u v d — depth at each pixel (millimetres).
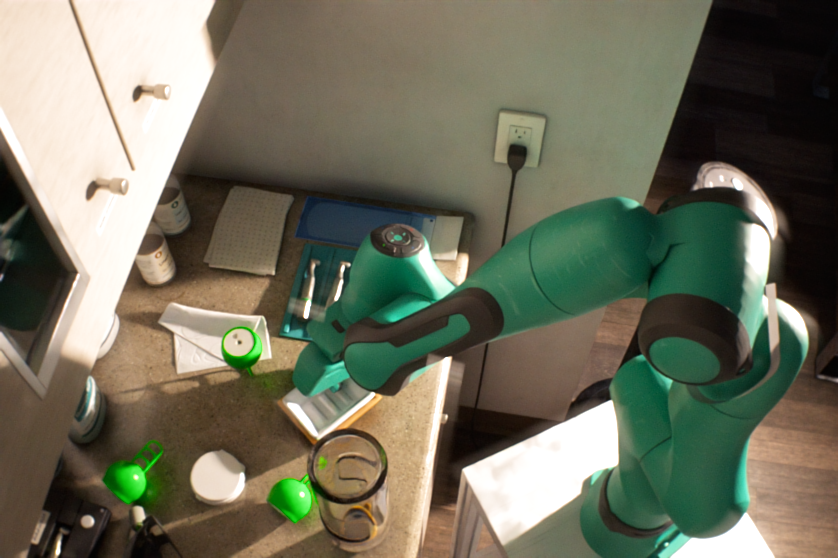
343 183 1526
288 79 1324
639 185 1396
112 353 1385
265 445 1310
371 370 1045
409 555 1230
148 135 852
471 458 2263
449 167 1441
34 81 619
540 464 1445
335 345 1168
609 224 835
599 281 852
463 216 1531
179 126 982
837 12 3212
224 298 1440
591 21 1131
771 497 2208
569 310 904
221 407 1341
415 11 1169
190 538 1233
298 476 1286
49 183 671
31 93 618
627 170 1370
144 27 795
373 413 1340
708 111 2902
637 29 1127
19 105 605
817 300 2521
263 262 1467
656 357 810
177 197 1427
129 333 1404
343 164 1481
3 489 660
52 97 651
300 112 1385
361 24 1205
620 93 1233
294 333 1405
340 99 1345
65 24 648
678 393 976
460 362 2023
